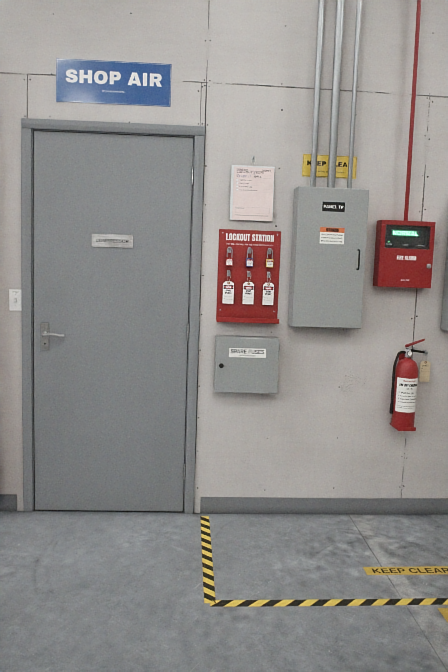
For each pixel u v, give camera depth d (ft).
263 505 10.961
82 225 10.164
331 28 10.010
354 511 11.087
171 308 10.432
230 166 10.189
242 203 10.205
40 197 10.063
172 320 10.458
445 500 11.174
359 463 10.991
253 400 10.719
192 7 9.831
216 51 9.942
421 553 9.616
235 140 10.141
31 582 8.339
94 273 10.275
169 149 10.098
